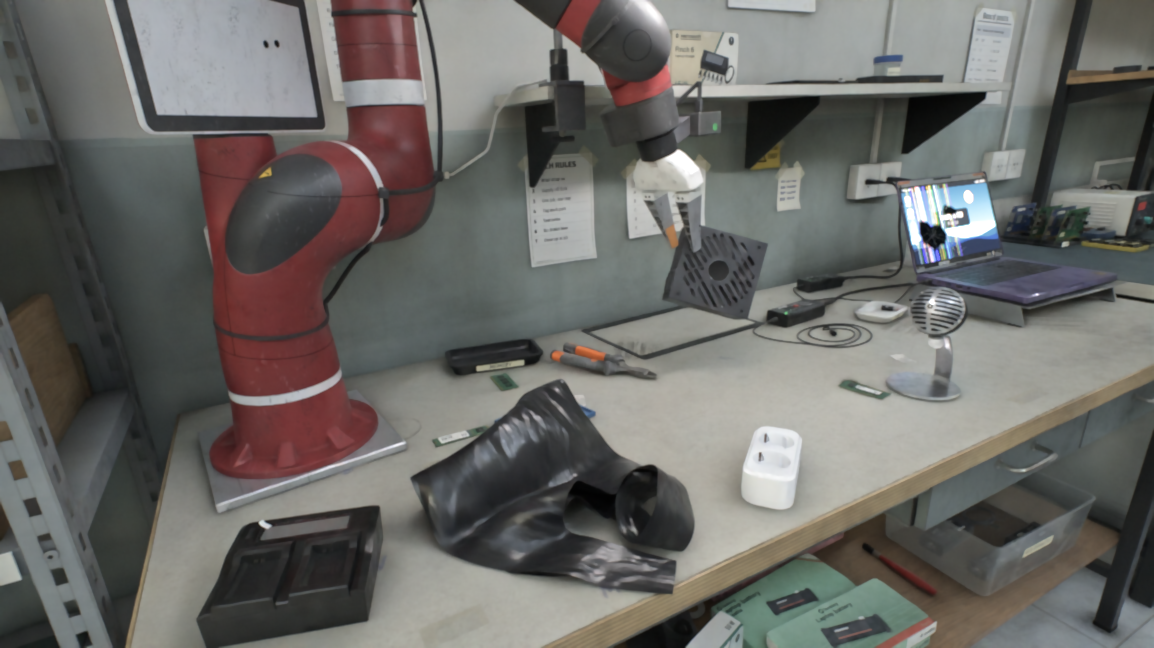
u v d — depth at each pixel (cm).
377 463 76.2
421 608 52.6
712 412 86.0
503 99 99.5
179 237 88.0
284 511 67.2
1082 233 176.8
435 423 86.2
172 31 58.1
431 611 52.2
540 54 106.4
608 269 125.9
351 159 68.9
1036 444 90.6
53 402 73.0
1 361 49.4
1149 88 216.6
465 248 109.4
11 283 80.5
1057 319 118.5
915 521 82.5
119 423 78.4
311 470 72.9
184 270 89.4
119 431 77.6
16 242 79.6
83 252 82.1
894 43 148.6
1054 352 102.5
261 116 68.7
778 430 72.2
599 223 121.8
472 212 108.2
